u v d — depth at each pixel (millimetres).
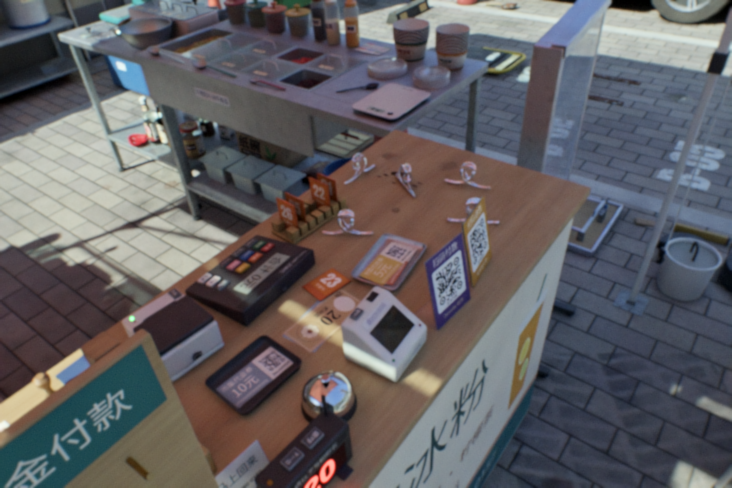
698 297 2172
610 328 2081
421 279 1031
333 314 970
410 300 989
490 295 989
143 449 453
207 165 2616
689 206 2656
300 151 1926
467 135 2132
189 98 2180
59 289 2422
